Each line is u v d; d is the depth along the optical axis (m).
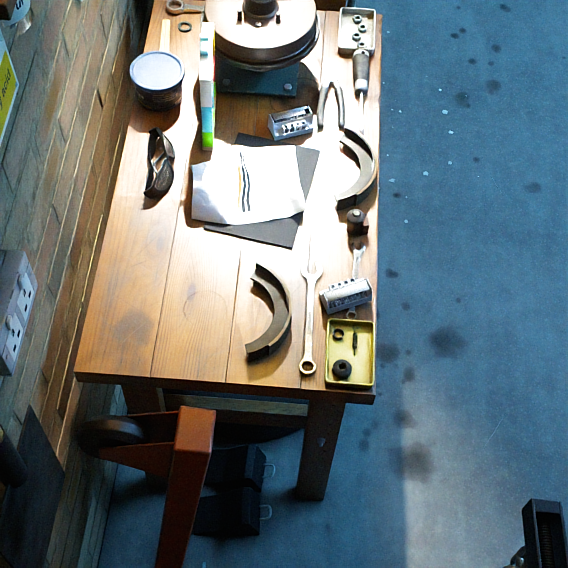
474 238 2.606
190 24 1.818
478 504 2.168
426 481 2.193
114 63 1.798
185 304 1.458
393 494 2.171
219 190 1.539
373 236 1.549
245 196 1.573
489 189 2.710
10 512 1.173
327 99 1.726
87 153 1.618
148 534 2.097
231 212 1.548
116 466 2.167
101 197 1.757
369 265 1.515
